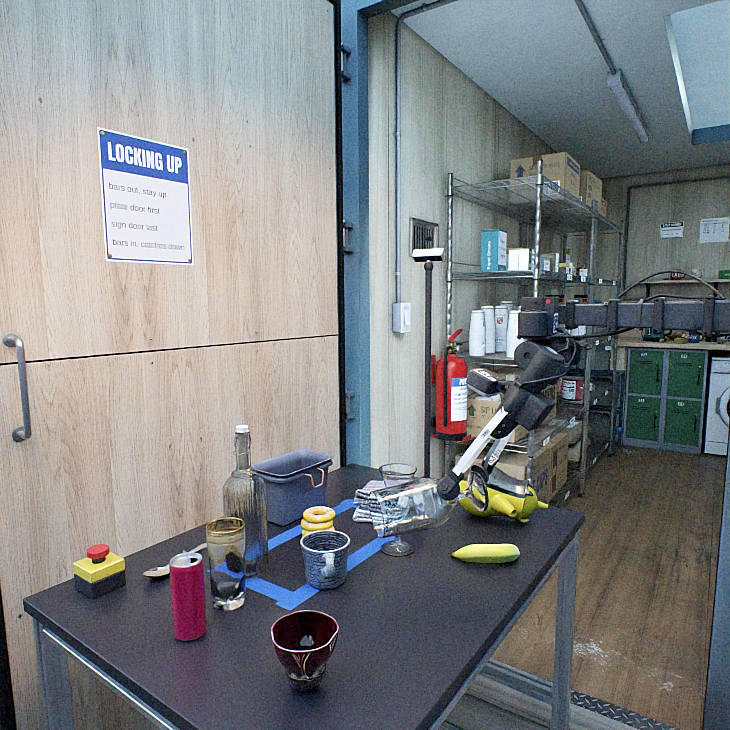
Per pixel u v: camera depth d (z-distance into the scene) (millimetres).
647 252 4839
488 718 1633
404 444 2376
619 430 4435
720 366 4212
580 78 2703
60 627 914
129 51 1254
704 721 1435
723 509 1359
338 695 750
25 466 1145
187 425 1457
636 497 3432
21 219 1104
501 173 3141
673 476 3826
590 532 2927
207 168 1446
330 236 1854
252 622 924
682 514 3154
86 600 994
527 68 2582
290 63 1651
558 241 4278
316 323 1831
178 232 1391
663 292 4804
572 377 3571
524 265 2431
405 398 2355
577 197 3100
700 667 1844
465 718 1634
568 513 1380
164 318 1379
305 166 1735
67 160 1166
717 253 4544
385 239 2133
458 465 872
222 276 1512
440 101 2446
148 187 1317
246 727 695
